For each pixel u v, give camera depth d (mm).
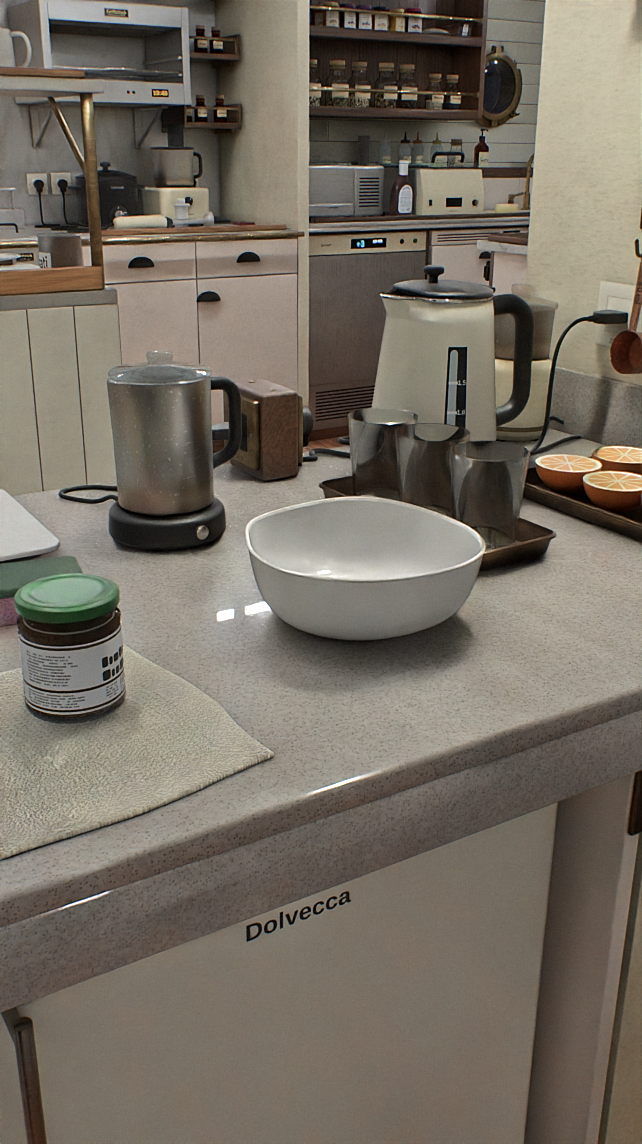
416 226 4635
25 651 723
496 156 5686
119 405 1017
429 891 861
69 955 606
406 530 976
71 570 925
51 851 609
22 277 2211
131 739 719
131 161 4599
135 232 3997
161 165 4404
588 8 1359
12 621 895
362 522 987
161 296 4125
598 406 1449
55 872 591
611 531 1126
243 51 4443
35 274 2223
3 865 597
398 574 970
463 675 816
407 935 864
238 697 781
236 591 967
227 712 760
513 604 944
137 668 816
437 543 954
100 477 2436
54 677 718
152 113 4581
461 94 5085
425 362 1225
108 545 1077
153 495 1043
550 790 781
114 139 4534
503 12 5367
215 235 4103
